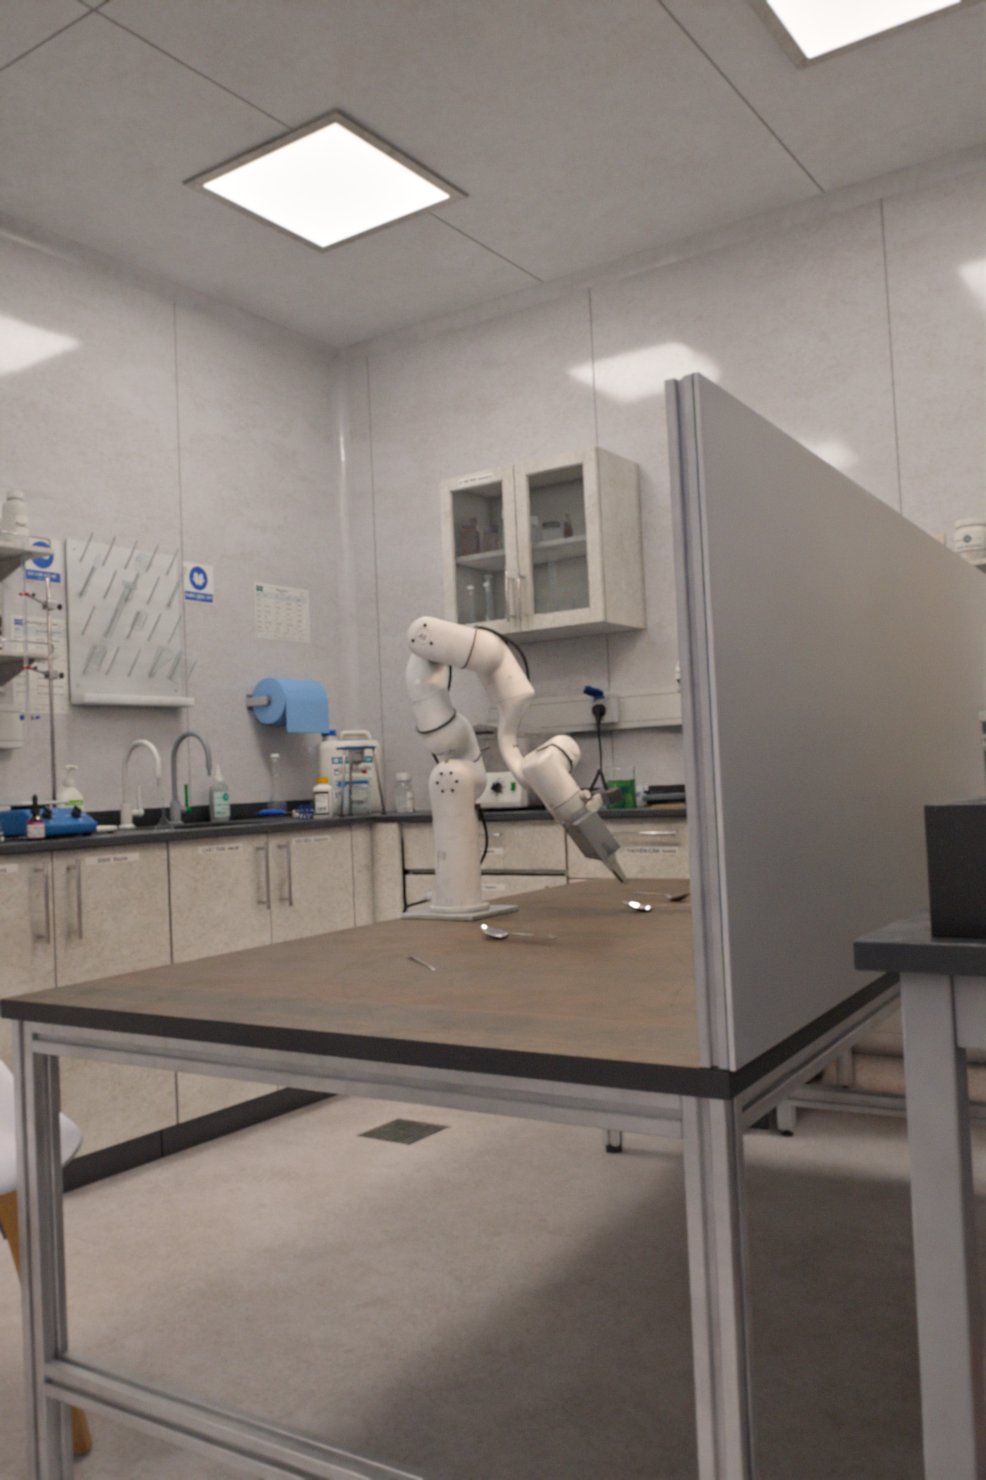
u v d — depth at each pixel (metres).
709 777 1.099
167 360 4.150
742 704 1.154
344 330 4.655
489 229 3.853
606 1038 1.244
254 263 4.023
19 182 3.415
